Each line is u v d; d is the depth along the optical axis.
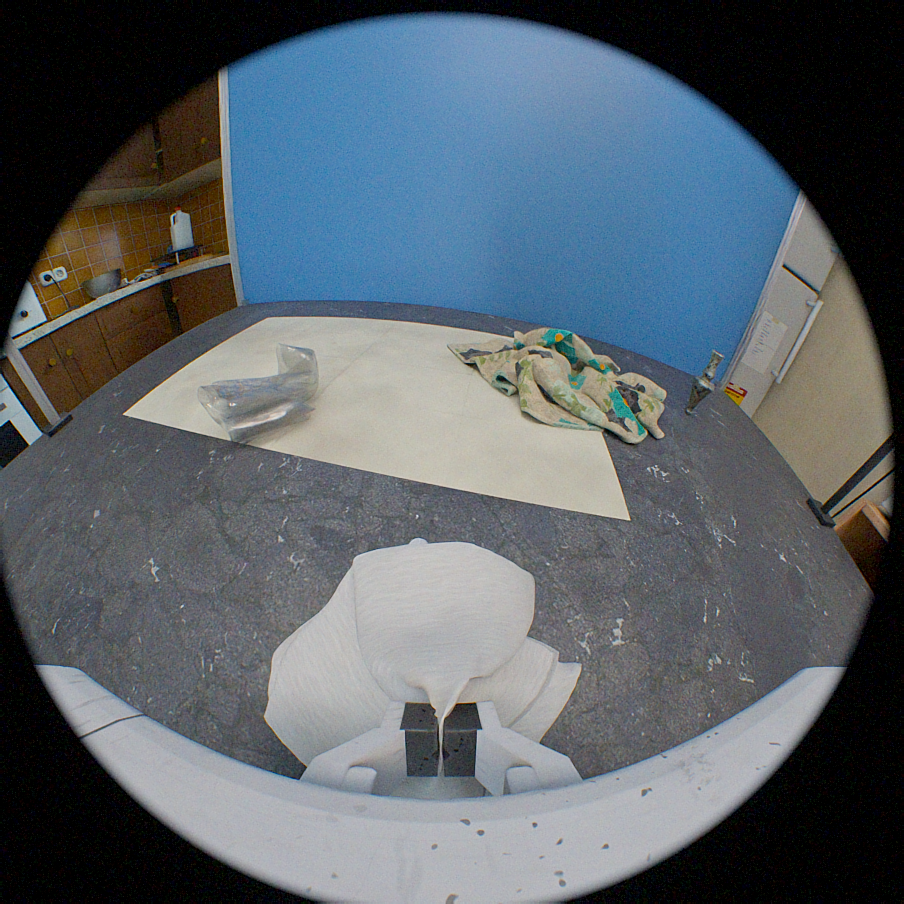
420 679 0.073
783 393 0.615
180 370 0.379
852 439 0.328
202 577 0.155
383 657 0.092
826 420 0.424
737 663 0.122
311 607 0.158
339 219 0.537
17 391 0.352
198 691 0.101
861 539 0.220
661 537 0.215
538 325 0.645
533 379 0.327
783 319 0.482
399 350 0.439
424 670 0.076
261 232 0.559
